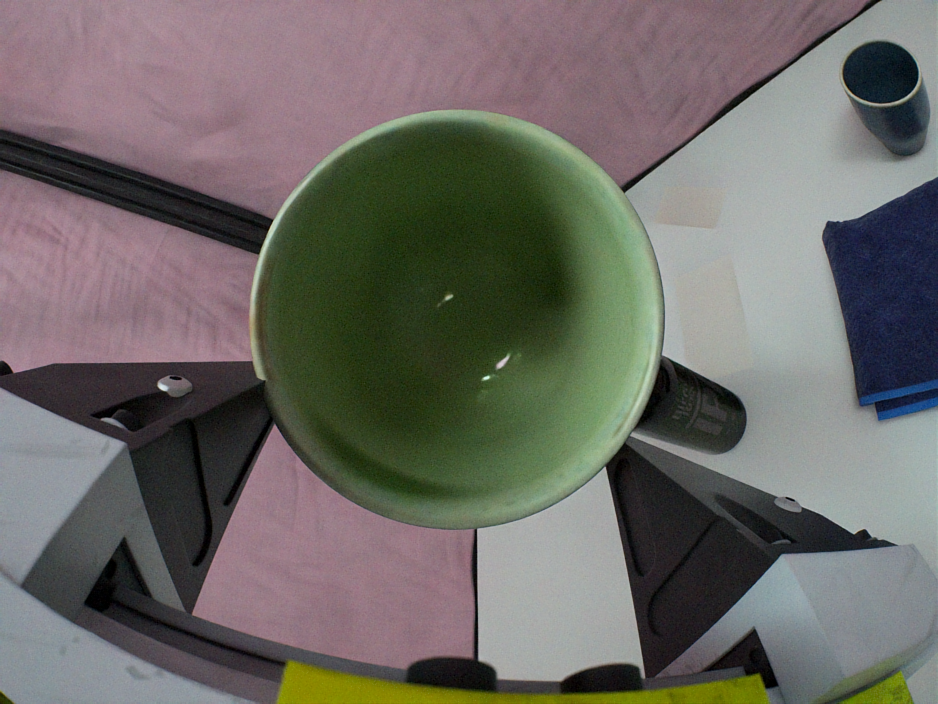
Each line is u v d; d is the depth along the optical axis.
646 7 0.341
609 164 0.524
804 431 0.294
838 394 0.277
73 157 0.411
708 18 0.339
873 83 0.238
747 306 0.368
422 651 0.496
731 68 0.387
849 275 0.262
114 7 0.271
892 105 0.195
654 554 0.077
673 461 0.092
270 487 0.478
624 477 0.098
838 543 0.055
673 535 0.072
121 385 0.055
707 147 0.446
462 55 0.400
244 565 0.427
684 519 0.070
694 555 0.066
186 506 0.054
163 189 0.490
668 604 0.068
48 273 0.392
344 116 0.450
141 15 0.293
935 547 0.175
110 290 0.444
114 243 0.462
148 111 0.405
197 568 0.058
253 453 0.082
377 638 0.473
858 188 0.285
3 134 0.335
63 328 0.391
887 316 0.234
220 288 0.540
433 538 0.577
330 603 0.460
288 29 0.353
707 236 0.424
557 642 0.430
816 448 0.282
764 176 0.375
